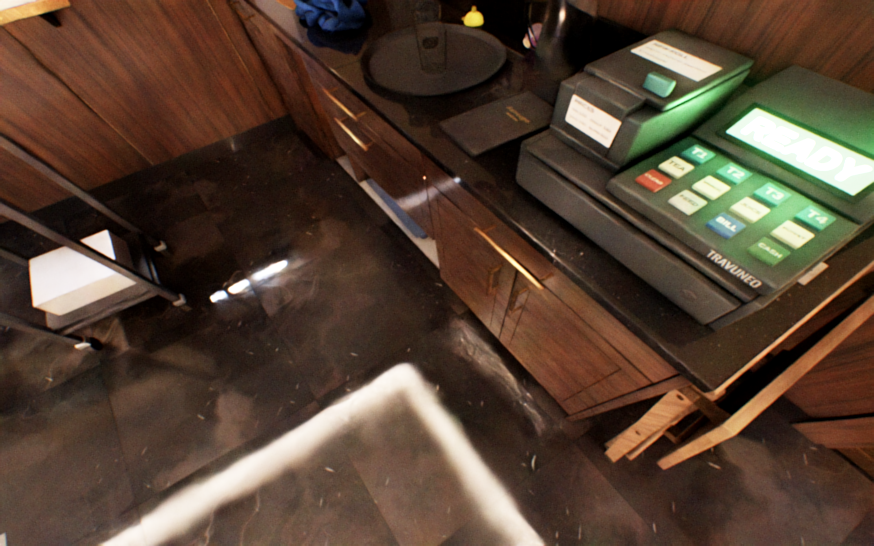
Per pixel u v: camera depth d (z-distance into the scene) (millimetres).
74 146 1716
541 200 669
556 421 1276
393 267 1655
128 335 1539
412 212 1264
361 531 1135
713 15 727
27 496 1234
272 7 1202
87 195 1357
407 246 1715
